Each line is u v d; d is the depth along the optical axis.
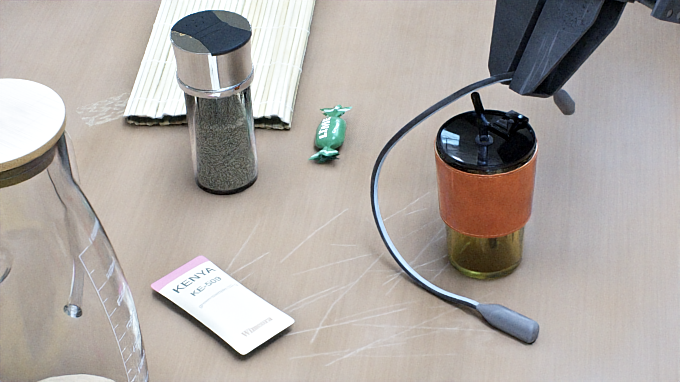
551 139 1.096
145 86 1.152
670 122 1.105
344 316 0.964
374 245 1.016
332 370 0.928
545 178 1.062
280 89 1.138
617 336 0.939
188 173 1.085
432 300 0.972
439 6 1.239
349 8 1.244
